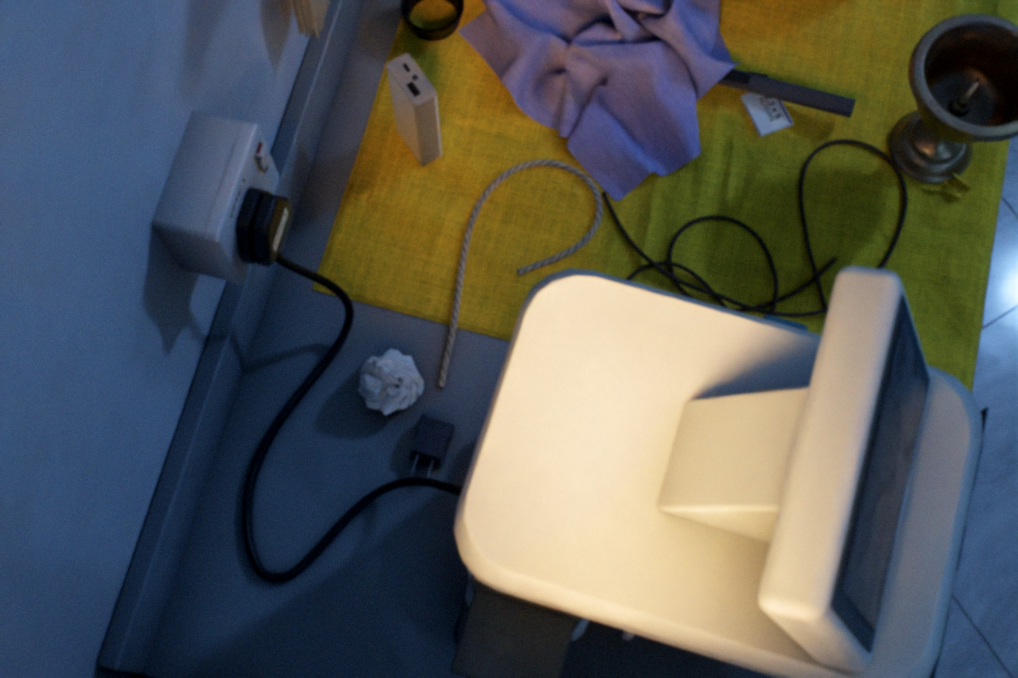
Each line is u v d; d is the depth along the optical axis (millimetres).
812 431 524
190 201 798
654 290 665
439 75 1106
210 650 958
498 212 1065
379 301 1042
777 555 510
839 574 505
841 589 511
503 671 758
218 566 977
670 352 650
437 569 974
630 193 1068
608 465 632
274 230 833
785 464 556
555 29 1117
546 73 1103
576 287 662
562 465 632
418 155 1066
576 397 643
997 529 1852
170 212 796
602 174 1071
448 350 1023
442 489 938
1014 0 1117
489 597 772
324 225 1065
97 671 898
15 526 703
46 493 734
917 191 1065
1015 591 1824
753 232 1052
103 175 707
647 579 614
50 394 707
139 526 913
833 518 507
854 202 1063
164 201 799
